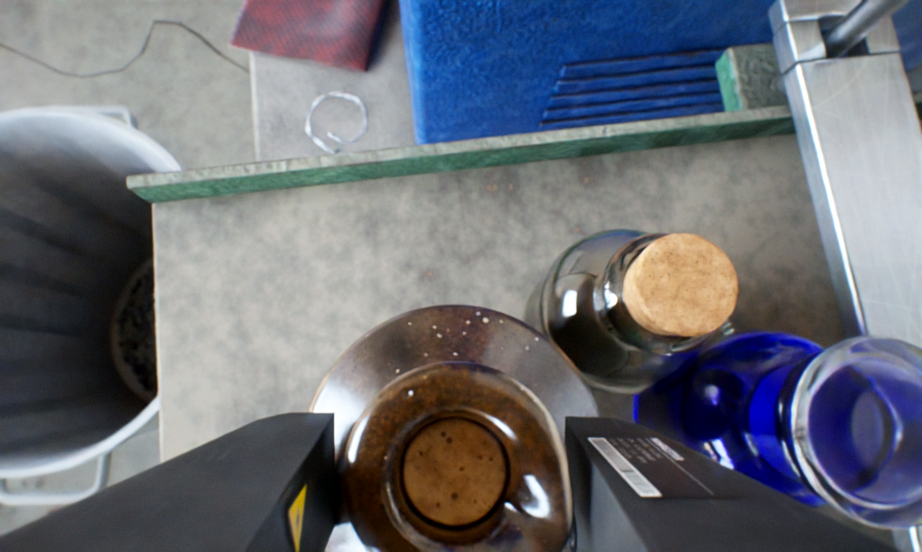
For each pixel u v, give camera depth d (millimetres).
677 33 380
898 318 226
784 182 272
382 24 637
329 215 267
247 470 97
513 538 101
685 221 268
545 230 267
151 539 75
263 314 258
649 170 272
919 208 235
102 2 1080
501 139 251
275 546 85
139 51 1063
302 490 99
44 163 675
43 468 531
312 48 619
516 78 412
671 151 274
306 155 609
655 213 268
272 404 251
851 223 233
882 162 238
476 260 264
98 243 864
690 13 359
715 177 272
